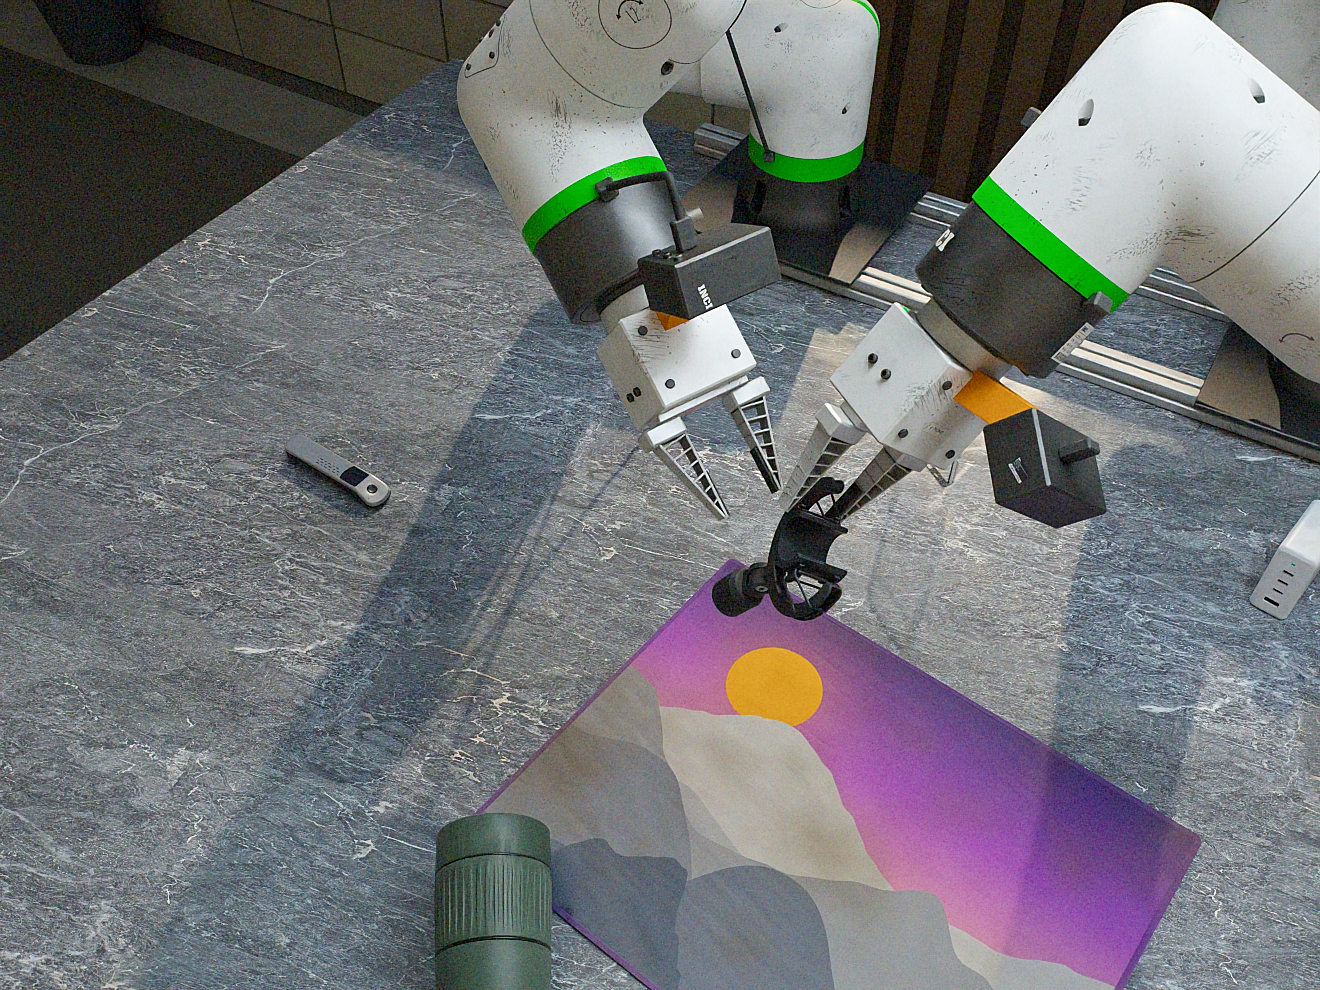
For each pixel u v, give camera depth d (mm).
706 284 678
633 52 699
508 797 971
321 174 1588
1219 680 1054
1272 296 635
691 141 1648
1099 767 995
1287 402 1243
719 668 1057
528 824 860
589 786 978
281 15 3449
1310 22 1011
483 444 1247
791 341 1362
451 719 1023
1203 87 608
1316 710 1034
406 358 1339
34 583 1120
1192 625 1094
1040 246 645
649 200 758
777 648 1072
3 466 1222
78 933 896
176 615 1096
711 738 1009
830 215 1429
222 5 3553
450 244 1484
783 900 913
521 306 1402
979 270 663
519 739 1010
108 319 1382
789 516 763
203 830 953
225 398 1293
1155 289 1410
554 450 1242
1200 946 894
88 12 3479
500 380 1315
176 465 1225
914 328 702
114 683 1046
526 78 736
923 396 690
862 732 1013
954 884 923
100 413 1276
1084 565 1141
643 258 701
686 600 1111
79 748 1002
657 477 1217
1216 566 1142
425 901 914
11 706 1029
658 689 1041
